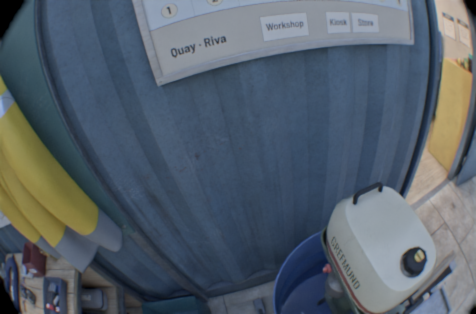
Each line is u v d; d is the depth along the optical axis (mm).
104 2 354
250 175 802
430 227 1320
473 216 1144
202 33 470
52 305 471
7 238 656
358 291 384
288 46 532
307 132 780
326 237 548
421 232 373
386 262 356
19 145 277
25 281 560
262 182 814
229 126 687
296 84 661
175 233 923
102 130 573
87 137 544
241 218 962
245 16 467
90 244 607
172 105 575
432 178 1659
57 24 328
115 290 977
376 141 858
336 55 590
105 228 558
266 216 939
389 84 695
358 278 386
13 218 379
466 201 1302
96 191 602
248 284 1336
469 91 1044
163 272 1102
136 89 516
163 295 1219
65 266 689
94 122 546
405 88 770
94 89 507
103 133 579
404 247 364
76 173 546
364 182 1018
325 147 800
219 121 675
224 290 1317
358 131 840
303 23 504
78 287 648
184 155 670
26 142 302
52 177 372
